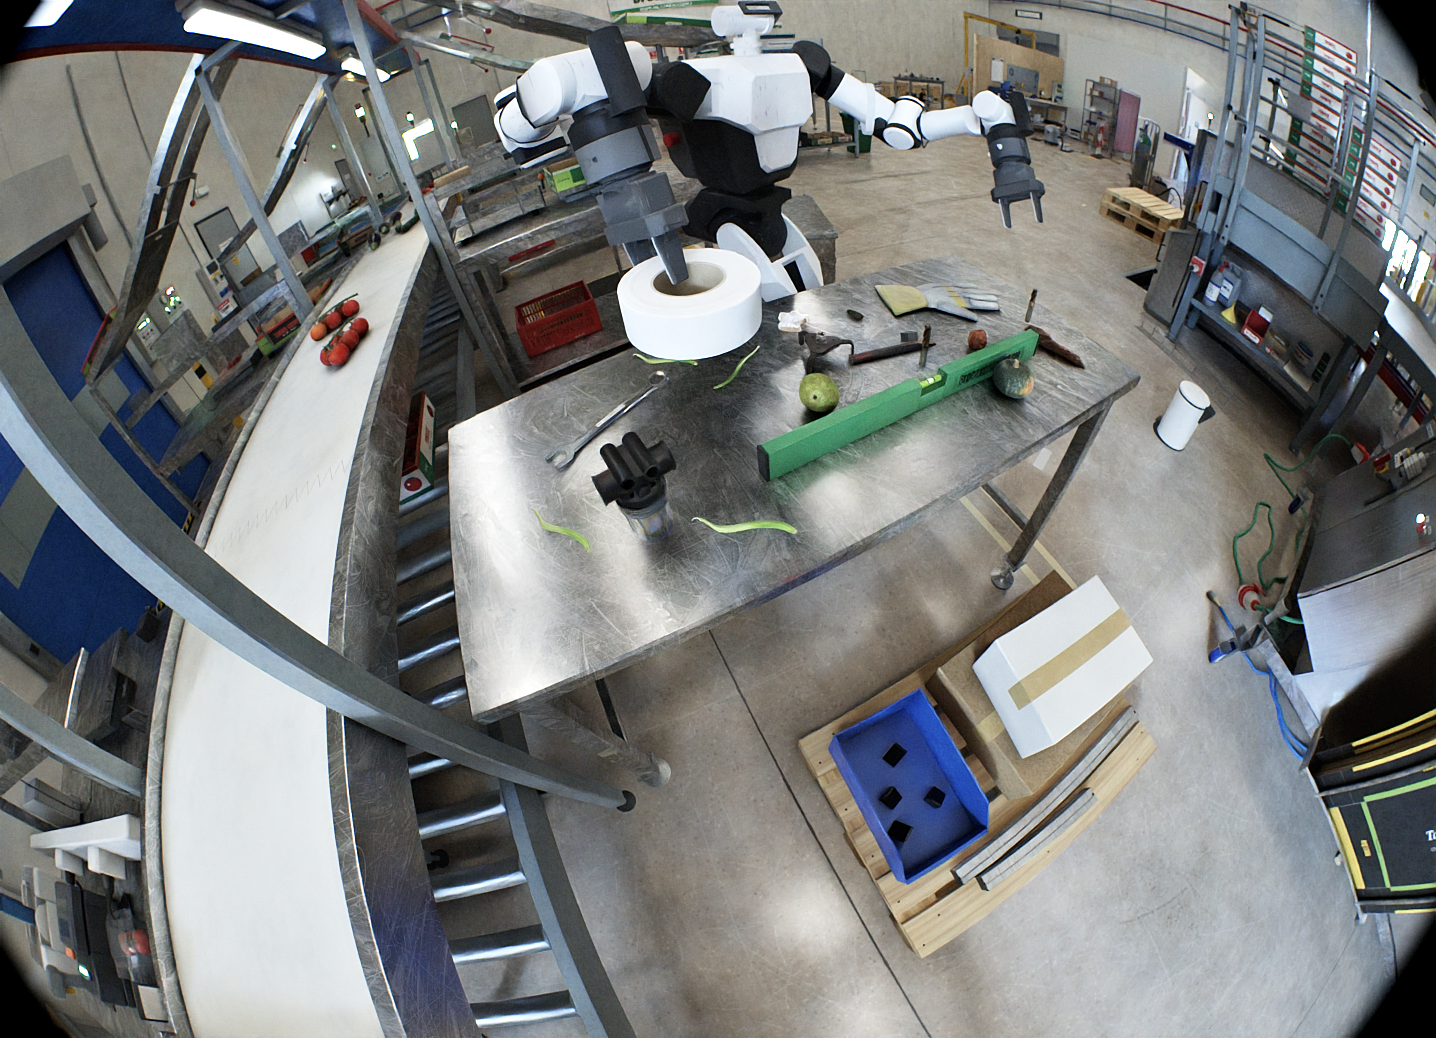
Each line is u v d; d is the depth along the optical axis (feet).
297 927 0.742
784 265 3.413
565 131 1.898
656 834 3.352
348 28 3.402
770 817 3.337
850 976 2.379
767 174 2.773
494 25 21.859
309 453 2.339
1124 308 7.189
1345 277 1.980
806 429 2.006
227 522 2.111
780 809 3.367
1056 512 4.627
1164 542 4.057
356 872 0.835
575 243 10.787
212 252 9.365
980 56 20.111
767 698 3.988
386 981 0.634
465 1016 0.758
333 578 1.521
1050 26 25.192
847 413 2.037
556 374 7.673
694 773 3.655
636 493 1.734
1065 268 8.362
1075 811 2.371
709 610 1.728
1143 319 6.906
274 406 3.020
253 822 0.966
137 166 4.412
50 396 0.252
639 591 1.819
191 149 2.414
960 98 23.799
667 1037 2.184
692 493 2.090
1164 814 2.401
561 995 1.505
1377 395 4.233
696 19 4.044
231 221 10.428
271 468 2.361
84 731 1.181
